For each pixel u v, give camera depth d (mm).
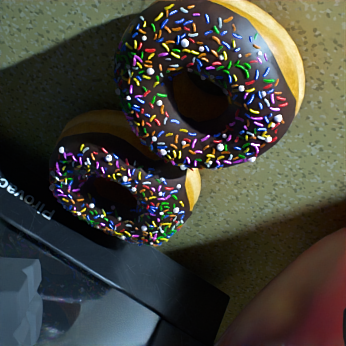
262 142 336
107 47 388
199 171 437
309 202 420
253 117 321
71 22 384
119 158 384
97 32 383
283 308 310
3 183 464
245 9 315
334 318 281
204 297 493
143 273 479
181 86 355
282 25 334
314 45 336
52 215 469
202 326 479
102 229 453
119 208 436
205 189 448
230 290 527
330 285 305
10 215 454
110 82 408
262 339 296
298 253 461
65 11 380
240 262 494
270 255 475
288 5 325
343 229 373
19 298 116
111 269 469
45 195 474
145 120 349
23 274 122
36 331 131
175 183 397
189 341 469
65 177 417
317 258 342
